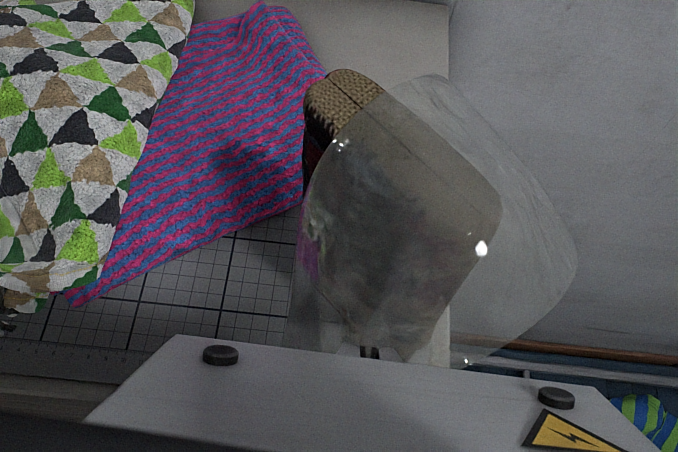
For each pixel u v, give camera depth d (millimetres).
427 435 83
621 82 583
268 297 371
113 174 341
